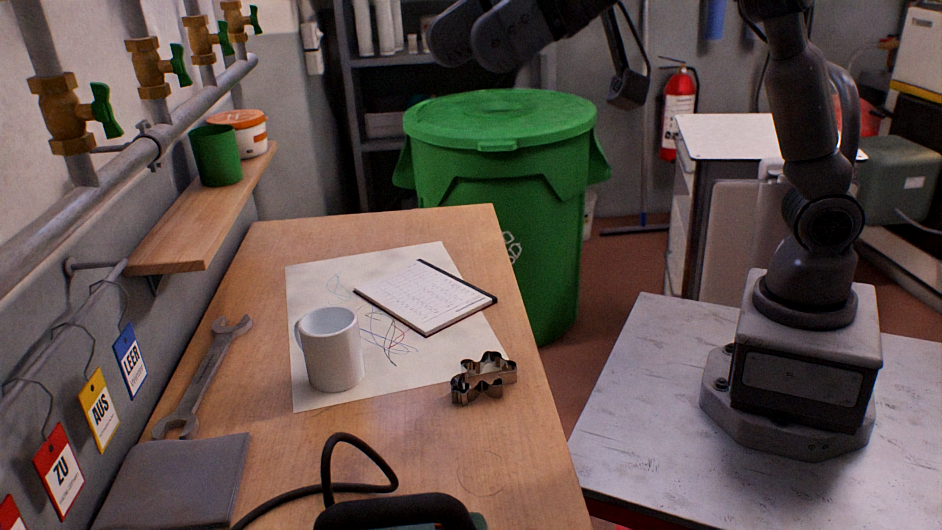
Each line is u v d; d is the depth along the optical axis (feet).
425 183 7.607
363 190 9.852
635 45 10.546
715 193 5.560
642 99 1.673
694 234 6.084
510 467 2.579
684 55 10.687
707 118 6.820
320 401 2.998
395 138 9.743
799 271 2.806
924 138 8.391
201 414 2.965
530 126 7.122
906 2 10.550
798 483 2.847
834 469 2.907
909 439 3.045
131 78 3.168
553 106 7.831
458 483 2.519
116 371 2.786
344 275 4.085
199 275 3.862
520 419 2.824
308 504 2.465
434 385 3.064
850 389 2.750
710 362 3.395
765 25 2.444
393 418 2.873
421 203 8.011
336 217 4.930
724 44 10.668
